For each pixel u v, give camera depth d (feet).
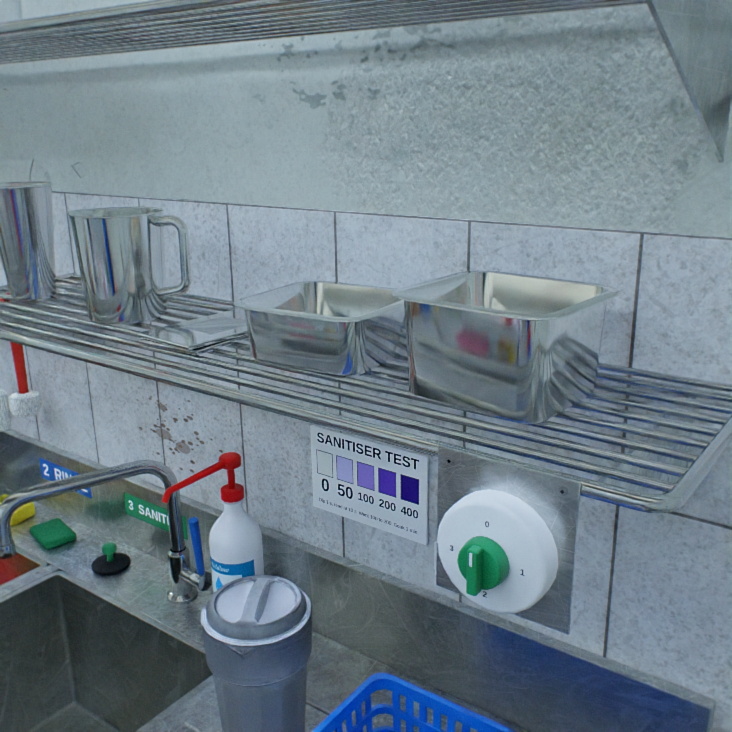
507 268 2.987
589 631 3.175
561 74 2.701
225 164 3.745
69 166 4.469
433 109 3.022
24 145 4.677
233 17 2.592
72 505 5.240
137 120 4.034
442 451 2.105
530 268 2.931
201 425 4.321
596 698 3.157
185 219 3.982
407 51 3.026
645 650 3.046
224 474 4.310
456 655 3.545
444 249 3.130
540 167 2.828
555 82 2.720
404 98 3.085
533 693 3.340
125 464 4.025
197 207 3.908
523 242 2.922
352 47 3.167
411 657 3.717
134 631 4.284
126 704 4.519
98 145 4.270
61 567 4.708
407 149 3.135
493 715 3.491
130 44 3.516
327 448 3.762
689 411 2.344
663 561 2.909
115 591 4.459
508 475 2.000
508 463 1.995
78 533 5.093
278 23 2.872
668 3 1.804
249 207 3.700
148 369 2.824
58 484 3.838
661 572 2.925
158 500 4.631
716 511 2.745
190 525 4.100
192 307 4.120
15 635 4.486
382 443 3.577
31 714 4.648
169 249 4.113
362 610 3.835
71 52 3.795
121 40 3.386
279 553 4.099
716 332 2.595
